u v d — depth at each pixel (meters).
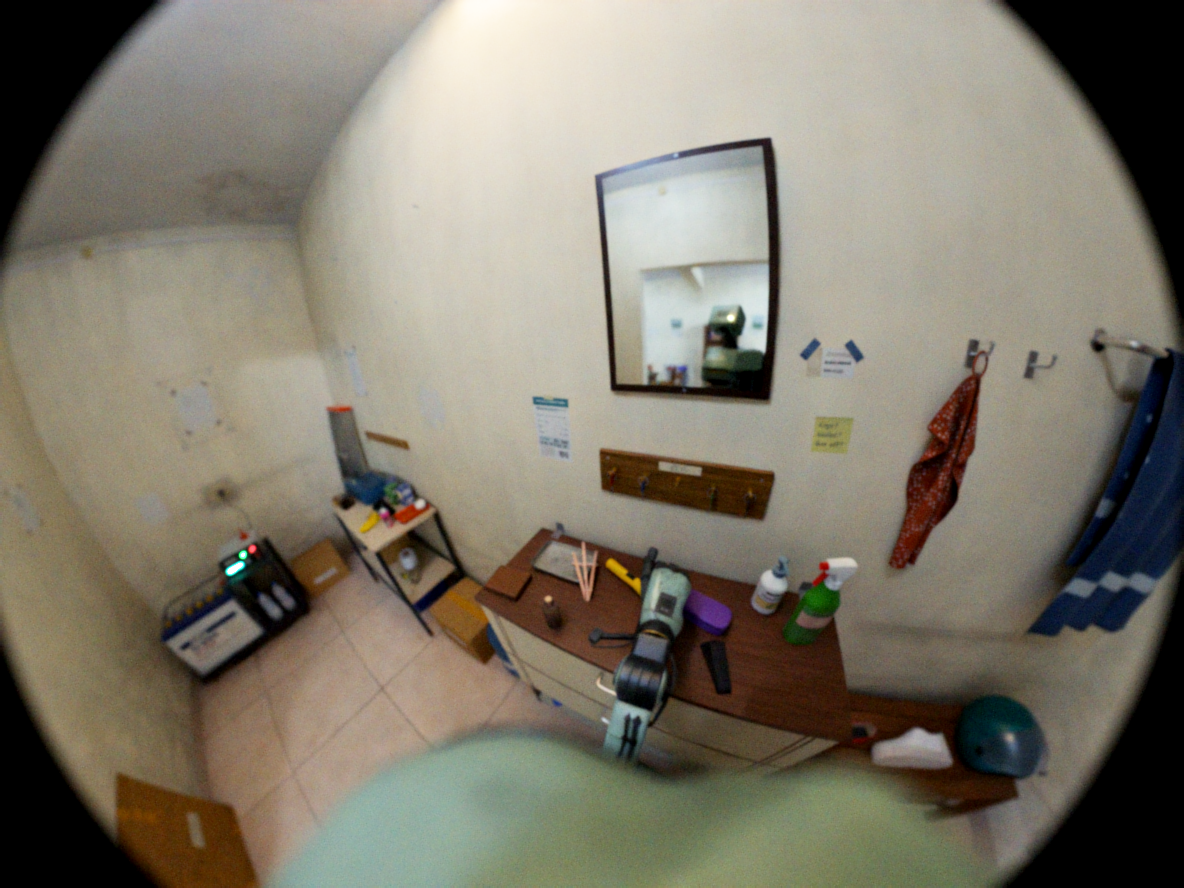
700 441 0.572
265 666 0.970
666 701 0.304
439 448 1.126
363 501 1.418
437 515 1.384
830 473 0.450
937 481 0.307
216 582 1.066
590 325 0.591
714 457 0.569
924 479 0.338
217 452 1.116
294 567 1.474
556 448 0.784
